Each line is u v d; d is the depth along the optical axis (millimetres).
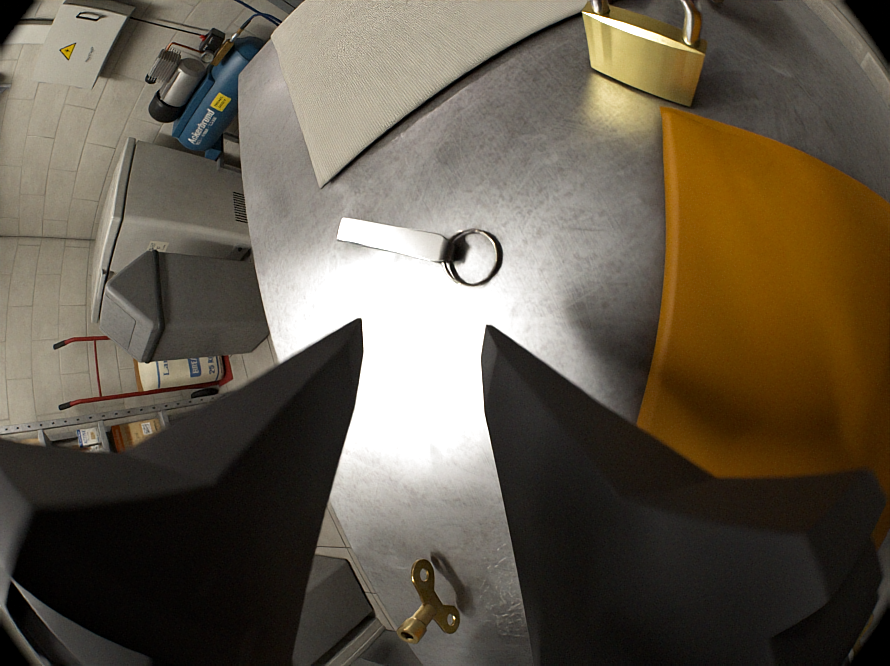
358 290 171
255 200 217
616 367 117
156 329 922
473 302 143
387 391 165
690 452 93
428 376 154
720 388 88
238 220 1424
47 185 702
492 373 70
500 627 140
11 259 654
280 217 201
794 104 59
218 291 1229
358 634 1202
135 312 851
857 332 52
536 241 129
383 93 157
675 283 95
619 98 107
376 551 176
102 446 921
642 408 105
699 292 91
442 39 139
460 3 133
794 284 71
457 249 145
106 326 876
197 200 1216
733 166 79
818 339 65
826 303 62
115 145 920
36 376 794
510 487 59
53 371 919
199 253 1345
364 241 151
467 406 146
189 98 869
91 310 1169
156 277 963
